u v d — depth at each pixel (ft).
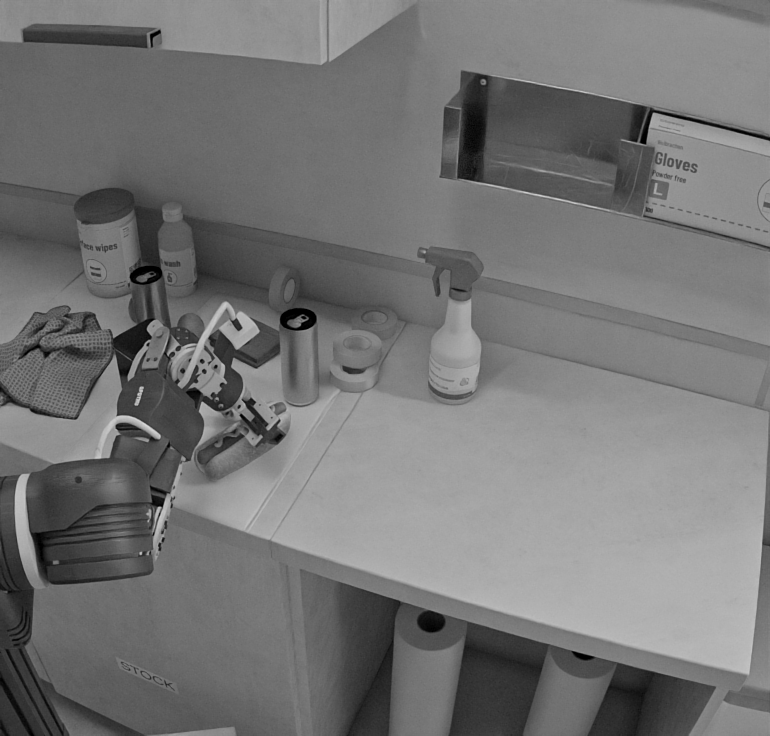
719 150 3.345
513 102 3.813
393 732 4.908
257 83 4.244
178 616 4.325
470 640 6.070
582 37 3.533
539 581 3.377
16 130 4.995
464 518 3.640
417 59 3.876
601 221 4.002
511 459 3.921
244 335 3.498
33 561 2.215
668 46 3.408
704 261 3.908
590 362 4.466
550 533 3.575
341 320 4.729
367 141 4.218
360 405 4.195
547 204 4.059
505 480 3.817
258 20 2.897
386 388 4.298
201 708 4.886
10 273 5.104
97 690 5.370
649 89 3.552
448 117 3.700
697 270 3.948
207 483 3.761
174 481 3.120
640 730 5.307
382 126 4.142
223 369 3.521
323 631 4.391
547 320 4.422
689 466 3.887
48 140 4.947
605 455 3.945
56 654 5.295
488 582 3.374
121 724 5.918
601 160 3.813
